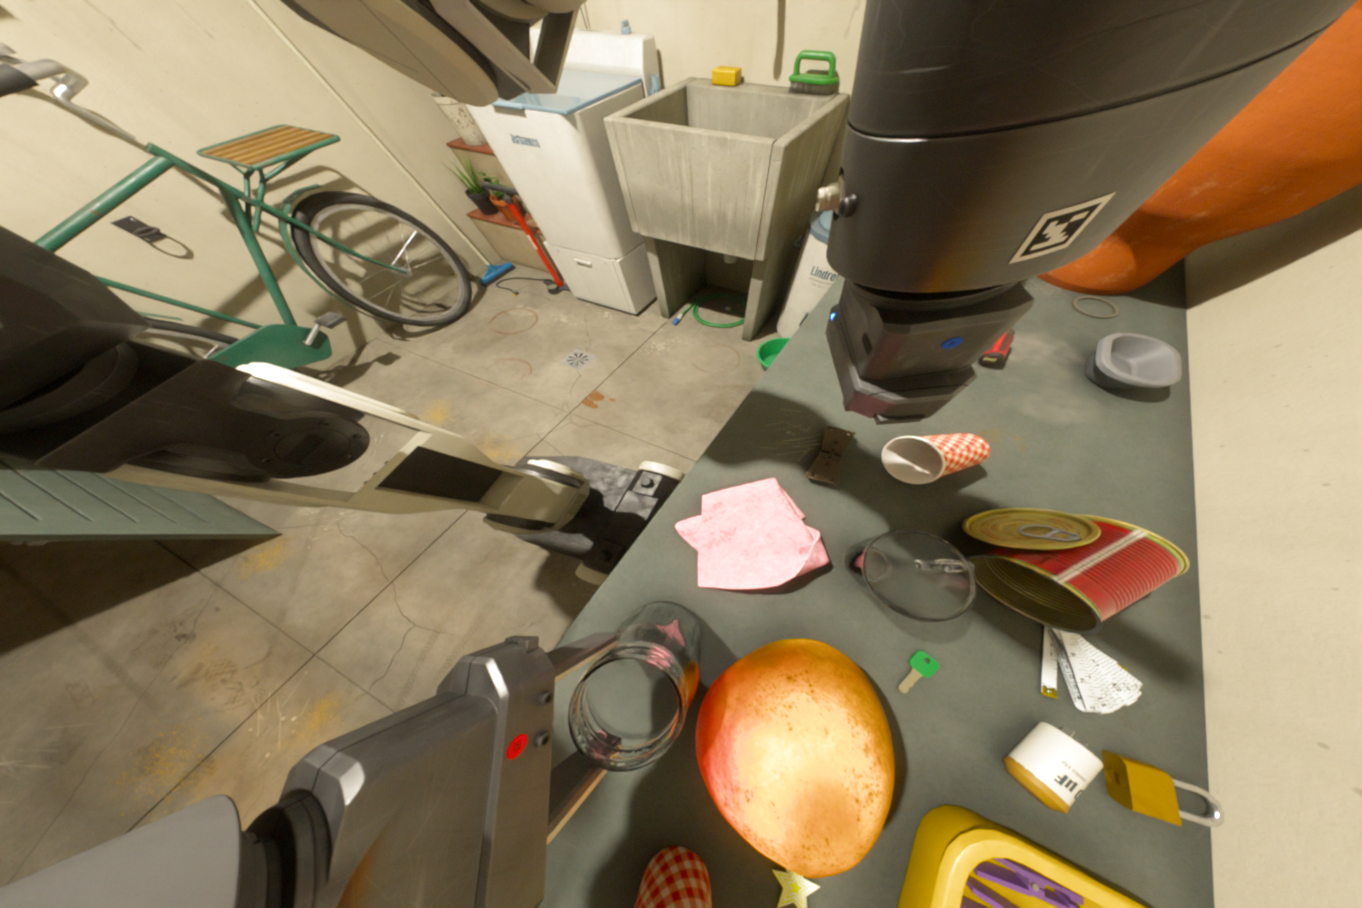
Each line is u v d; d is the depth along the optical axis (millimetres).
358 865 74
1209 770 231
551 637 979
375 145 1287
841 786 151
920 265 86
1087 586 214
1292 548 256
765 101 929
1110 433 364
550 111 861
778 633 276
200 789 830
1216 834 214
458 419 1382
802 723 171
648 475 1013
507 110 905
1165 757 233
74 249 925
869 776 157
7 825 805
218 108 986
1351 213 353
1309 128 279
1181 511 319
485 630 992
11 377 160
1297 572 247
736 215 945
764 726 173
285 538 1145
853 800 149
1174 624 273
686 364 1508
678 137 814
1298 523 260
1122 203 69
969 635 272
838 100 868
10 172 812
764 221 928
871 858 212
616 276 1414
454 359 1556
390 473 368
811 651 220
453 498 447
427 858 85
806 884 206
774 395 400
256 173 1101
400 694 918
